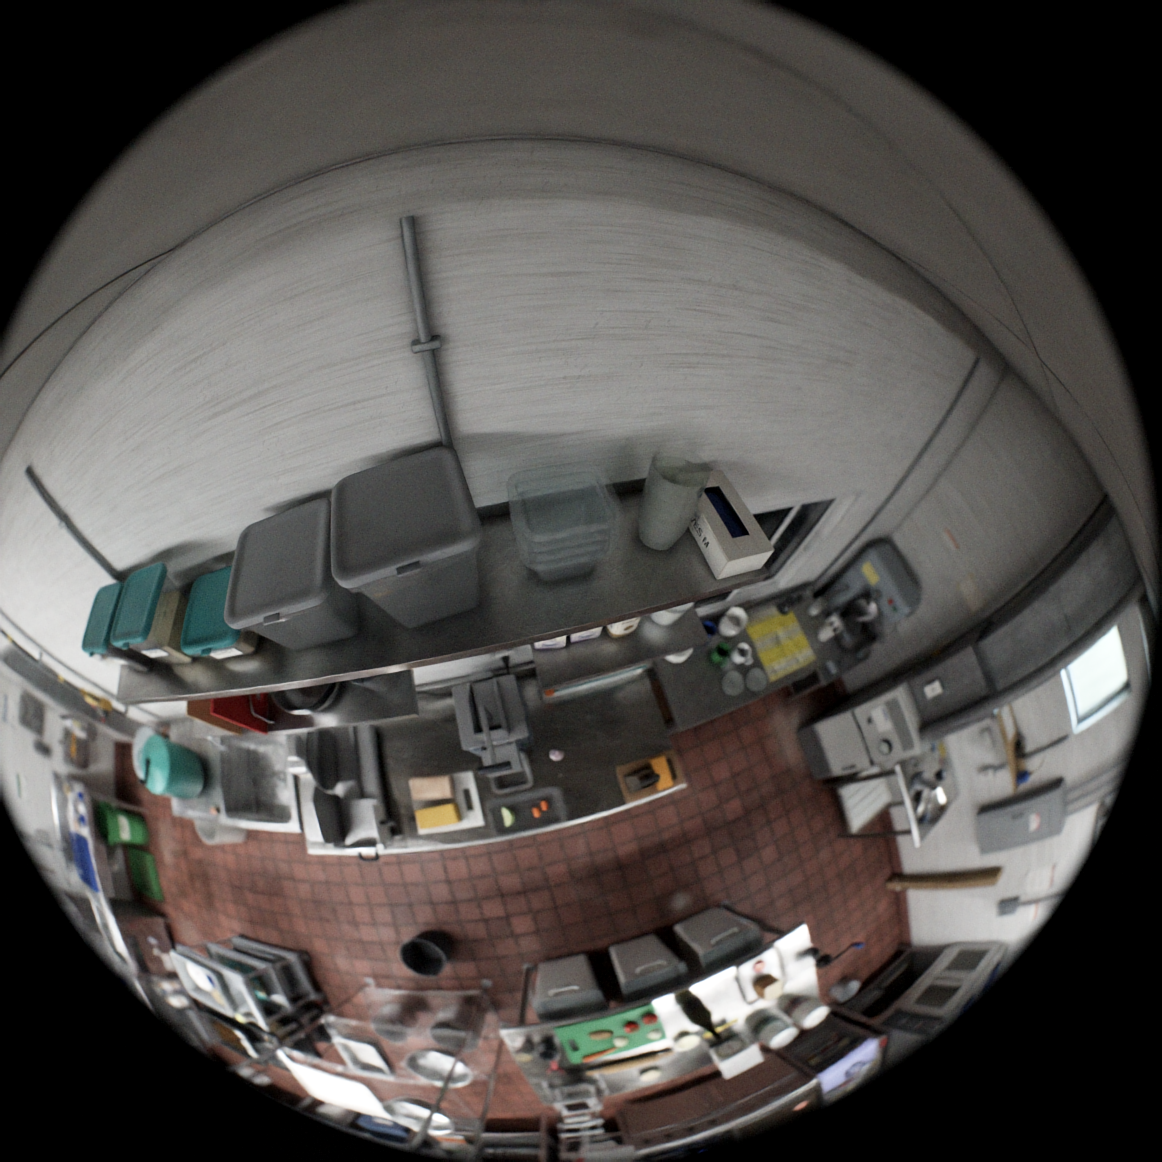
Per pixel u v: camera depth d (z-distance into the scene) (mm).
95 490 325
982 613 1134
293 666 598
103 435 273
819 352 610
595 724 1582
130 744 1708
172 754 1018
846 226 341
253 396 412
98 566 442
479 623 670
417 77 53
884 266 402
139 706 1104
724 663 1647
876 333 564
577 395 614
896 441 968
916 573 1641
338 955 1256
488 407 589
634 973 1062
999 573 1001
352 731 1405
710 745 2313
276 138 61
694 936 1283
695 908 1644
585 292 456
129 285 136
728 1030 592
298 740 1102
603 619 682
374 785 1299
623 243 395
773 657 1734
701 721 1564
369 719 891
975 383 738
